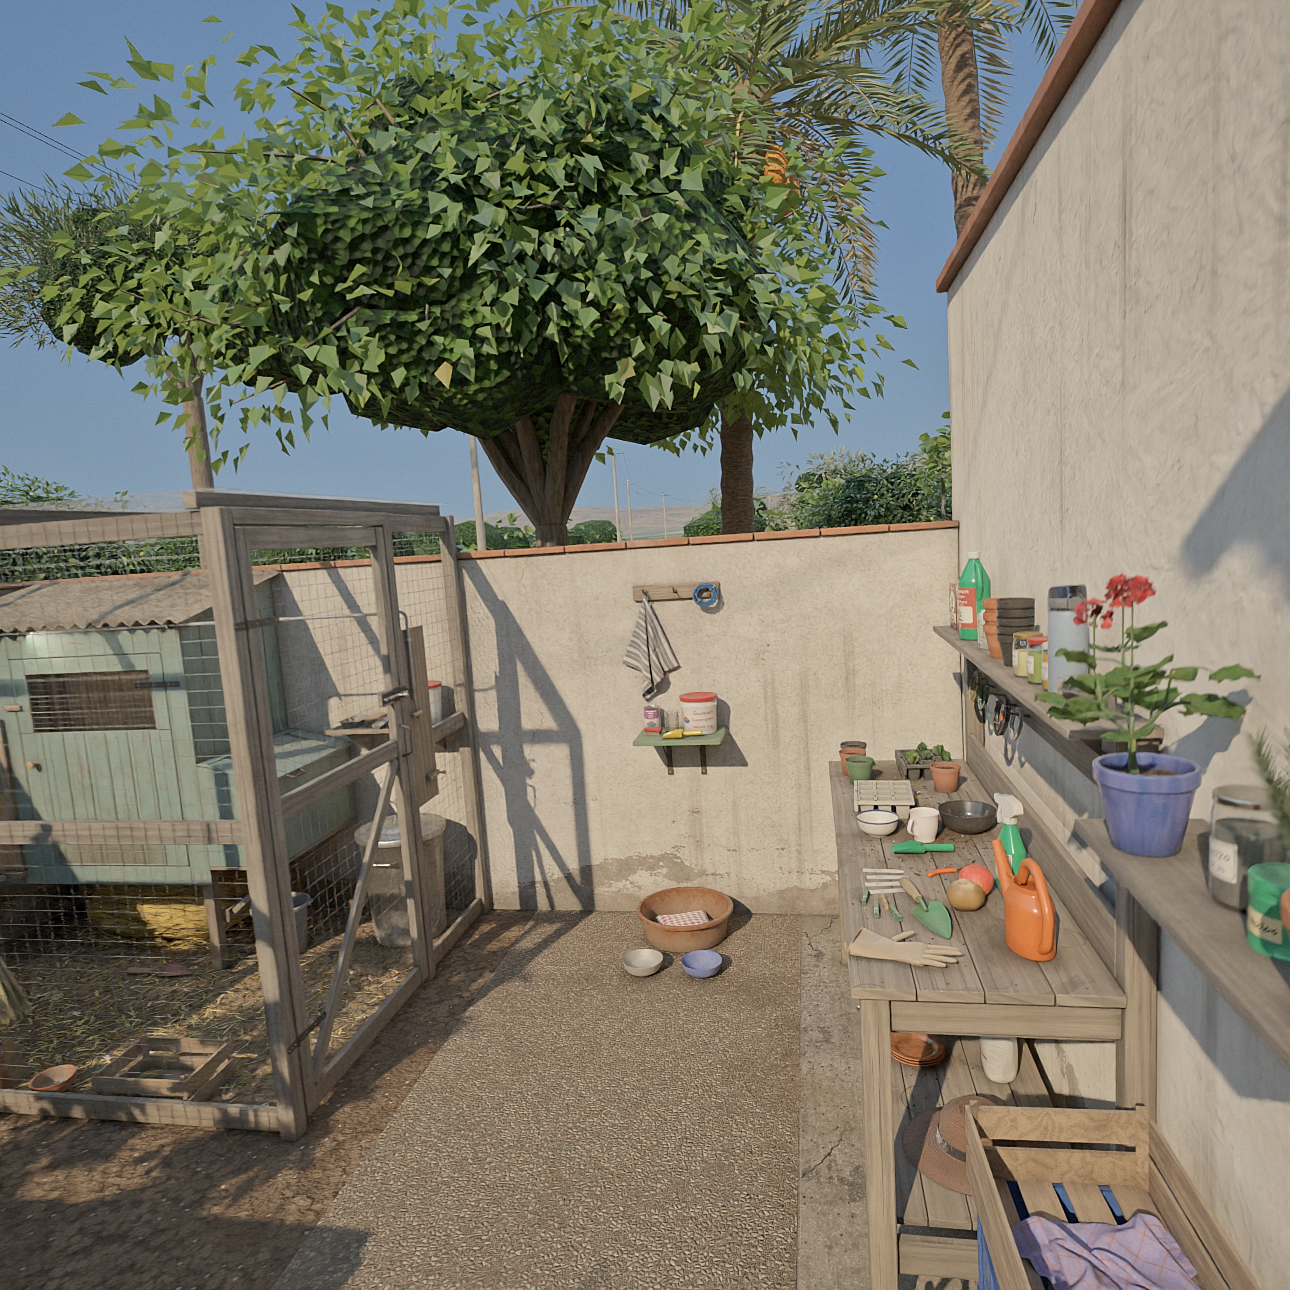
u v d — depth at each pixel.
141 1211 2.461
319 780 2.925
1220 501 1.379
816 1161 2.480
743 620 3.943
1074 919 2.044
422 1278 2.170
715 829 4.097
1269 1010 0.911
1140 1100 1.742
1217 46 1.324
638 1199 2.382
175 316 7.301
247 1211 2.434
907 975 1.834
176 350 7.964
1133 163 1.664
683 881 4.162
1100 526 1.945
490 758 4.260
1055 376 2.236
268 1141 2.723
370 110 7.406
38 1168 2.669
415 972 3.554
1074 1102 2.343
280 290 6.119
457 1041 3.208
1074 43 1.863
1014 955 1.888
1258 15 1.206
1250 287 1.259
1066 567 2.213
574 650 4.111
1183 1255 1.477
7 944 4.322
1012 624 2.342
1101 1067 2.101
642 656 3.979
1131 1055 1.733
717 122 7.348
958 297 3.528
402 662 3.541
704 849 4.120
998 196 2.710
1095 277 1.903
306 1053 2.779
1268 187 1.201
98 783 3.858
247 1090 2.989
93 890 4.308
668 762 4.045
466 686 4.186
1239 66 1.263
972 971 1.833
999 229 2.778
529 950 3.892
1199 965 1.034
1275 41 1.167
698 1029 3.182
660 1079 2.903
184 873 3.839
